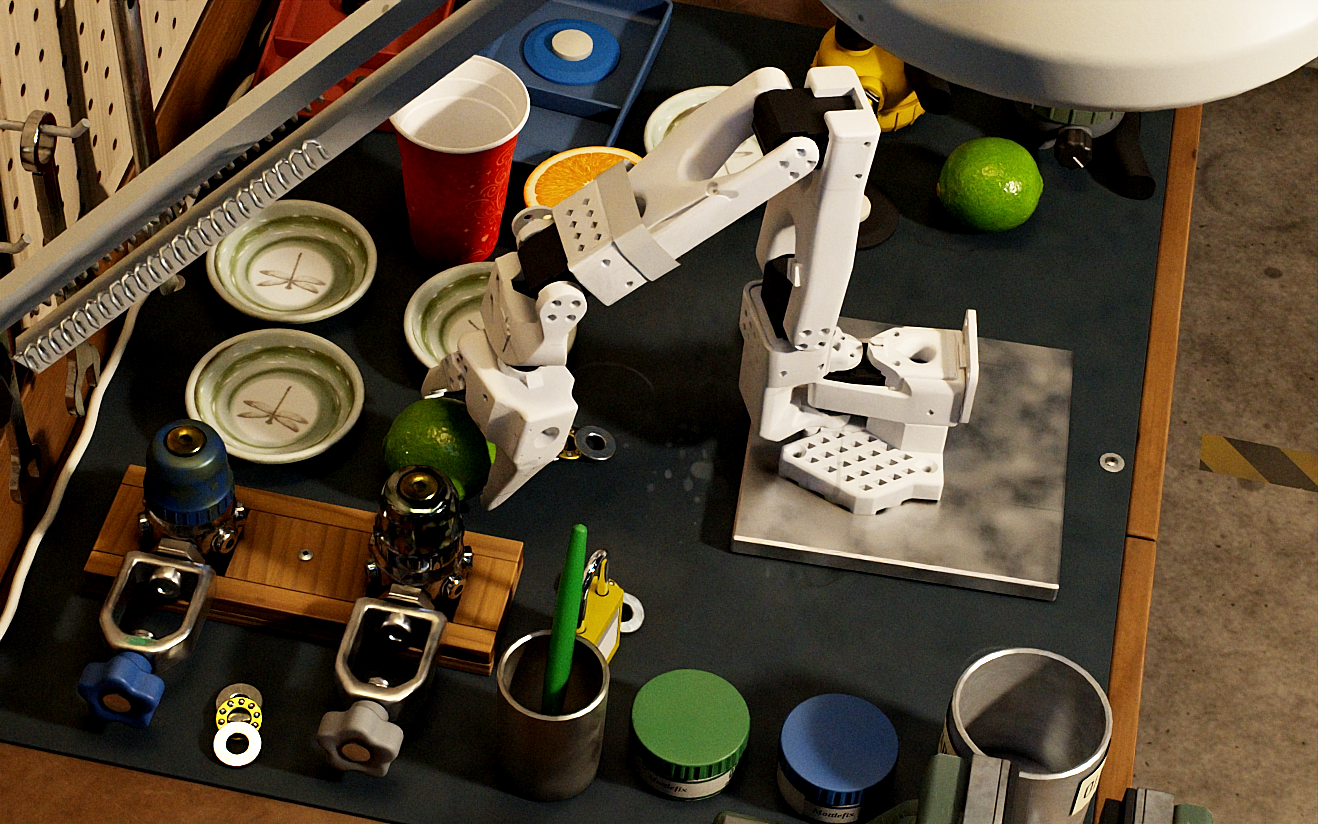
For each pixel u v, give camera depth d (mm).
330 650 1425
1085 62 768
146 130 1390
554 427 1419
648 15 1758
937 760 1210
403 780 1375
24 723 1385
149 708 1353
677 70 1736
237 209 883
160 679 1357
